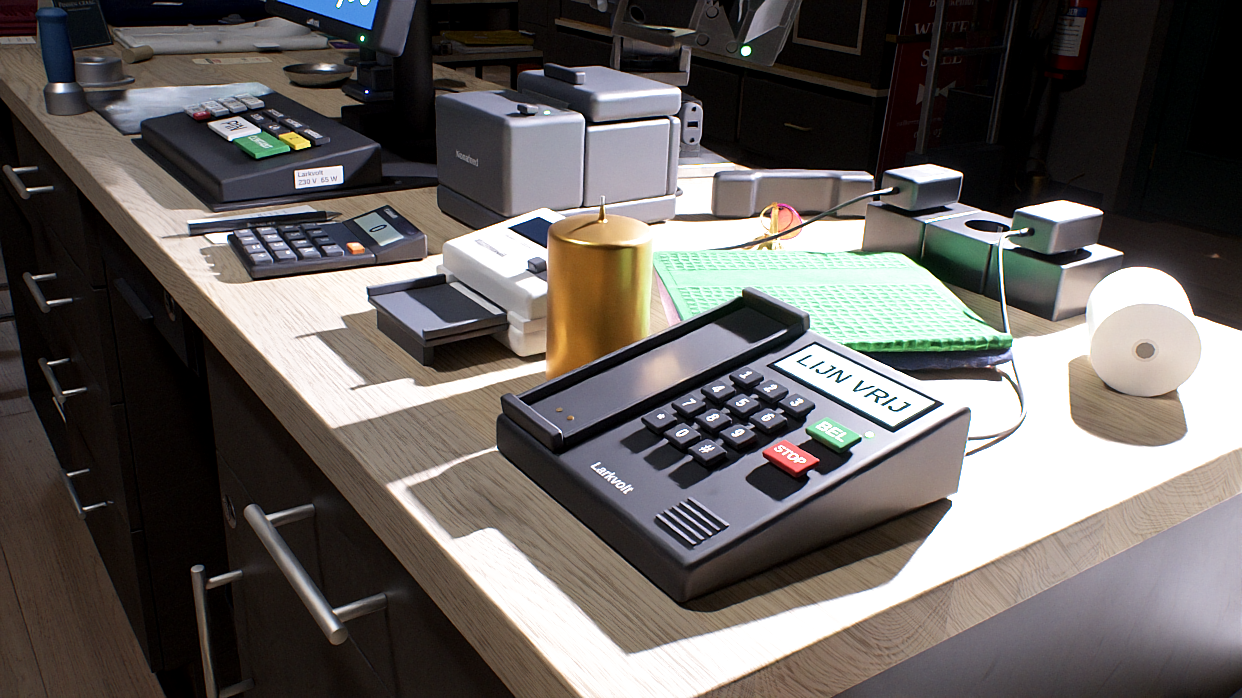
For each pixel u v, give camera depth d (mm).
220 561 1703
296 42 2032
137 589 1660
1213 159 4602
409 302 797
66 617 1986
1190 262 4233
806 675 498
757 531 521
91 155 1254
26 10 2101
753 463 564
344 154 1130
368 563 715
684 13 504
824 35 4878
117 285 1247
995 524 592
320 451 687
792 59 5070
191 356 1071
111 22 2203
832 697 536
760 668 477
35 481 2414
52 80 1430
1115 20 4709
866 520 568
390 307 787
